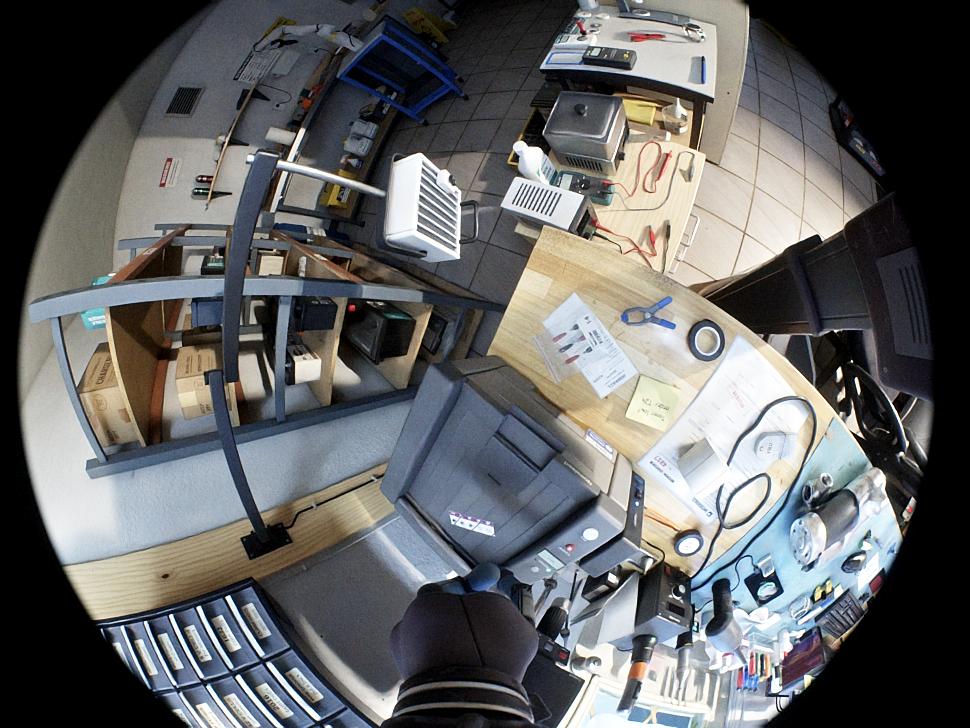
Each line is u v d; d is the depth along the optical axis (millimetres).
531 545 330
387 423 958
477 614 97
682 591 254
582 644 402
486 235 1363
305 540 430
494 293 1389
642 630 235
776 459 212
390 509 621
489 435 348
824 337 421
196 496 342
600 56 223
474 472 370
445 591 125
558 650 200
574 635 405
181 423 453
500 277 1355
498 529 361
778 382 221
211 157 840
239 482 319
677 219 425
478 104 1215
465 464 379
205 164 835
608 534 236
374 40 543
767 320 255
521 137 1007
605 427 407
